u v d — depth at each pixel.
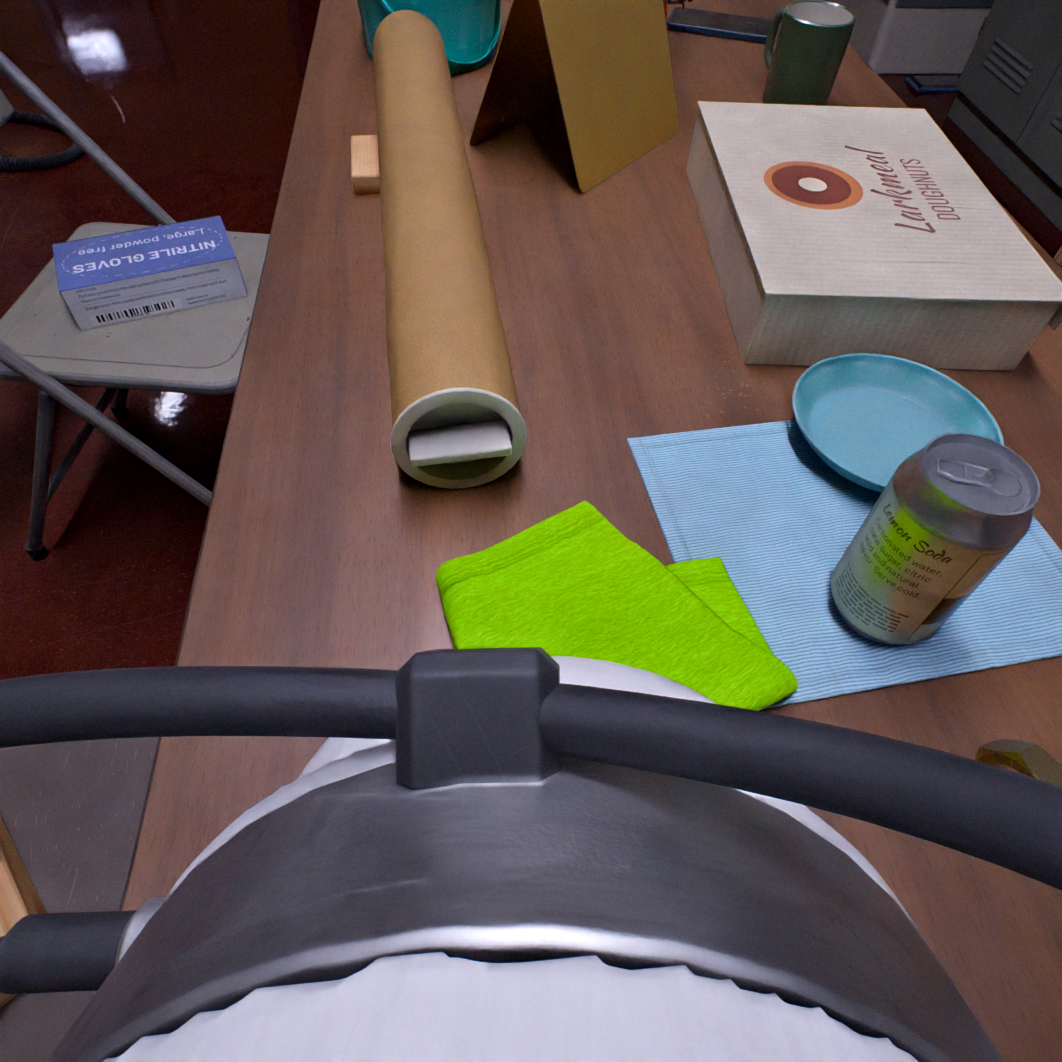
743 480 0.514
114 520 1.398
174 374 0.999
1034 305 0.558
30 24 2.843
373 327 0.606
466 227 0.564
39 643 1.232
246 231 2.038
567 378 0.577
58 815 0.639
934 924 0.346
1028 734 0.408
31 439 1.518
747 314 0.586
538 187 0.763
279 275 0.646
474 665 0.053
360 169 0.731
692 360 0.598
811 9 0.869
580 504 0.491
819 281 0.554
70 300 1.008
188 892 0.054
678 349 0.606
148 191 2.145
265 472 0.503
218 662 0.413
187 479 1.112
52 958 0.085
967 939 0.343
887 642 0.423
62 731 0.053
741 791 0.058
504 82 0.765
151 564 1.340
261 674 0.055
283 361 0.575
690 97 0.920
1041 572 0.475
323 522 0.478
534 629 0.416
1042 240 2.191
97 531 1.381
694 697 0.104
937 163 0.683
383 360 0.581
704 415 0.558
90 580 1.313
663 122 0.830
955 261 0.580
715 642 0.421
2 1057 0.536
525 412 0.551
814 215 0.615
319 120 0.836
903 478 0.369
